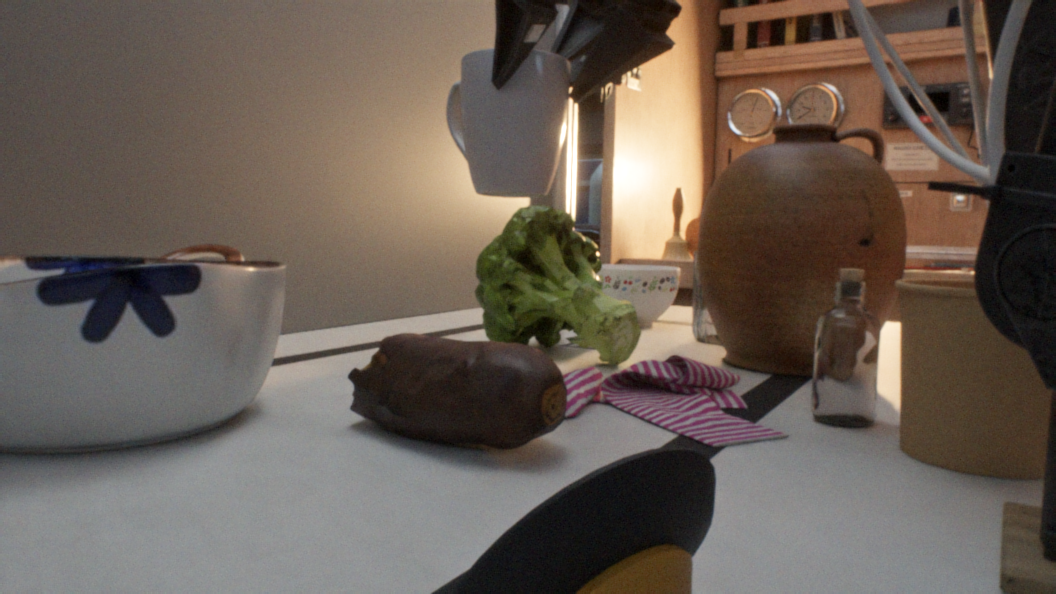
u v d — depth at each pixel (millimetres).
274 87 829
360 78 935
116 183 690
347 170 927
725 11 1874
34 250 636
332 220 912
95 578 272
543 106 569
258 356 468
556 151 589
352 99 926
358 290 956
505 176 575
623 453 435
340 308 932
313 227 888
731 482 389
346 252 934
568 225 748
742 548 309
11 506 338
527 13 489
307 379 620
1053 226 270
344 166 922
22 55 619
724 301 689
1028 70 573
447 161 1087
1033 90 573
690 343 855
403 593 266
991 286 297
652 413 513
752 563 295
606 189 1514
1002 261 285
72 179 658
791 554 304
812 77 1801
